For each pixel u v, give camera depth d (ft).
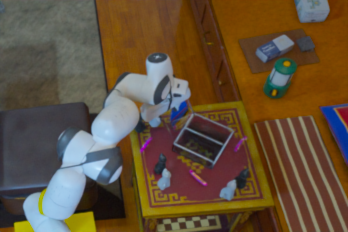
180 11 10.492
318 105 7.200
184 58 9.851
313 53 7.646
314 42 7.766
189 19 10.339
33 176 7.485
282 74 6.914
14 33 10.946
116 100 5.002
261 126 7.166
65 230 5.291
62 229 5.284
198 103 9.269
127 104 4.902
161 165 6.358
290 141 6.975
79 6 11.030
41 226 5.345
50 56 10.432
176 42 10.089
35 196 5.514
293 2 8.235
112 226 8.334
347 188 6.514
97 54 10.245
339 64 7.485
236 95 7.814
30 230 6.677
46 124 7.919
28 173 7.523
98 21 10.732
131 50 10.181
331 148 6.832
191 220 7.720
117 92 5.371
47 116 7.997
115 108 4.819
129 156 8.949
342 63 7.486
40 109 8.098
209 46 9.275
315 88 7.347
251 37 7.999
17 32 10.946
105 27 10.620
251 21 8.188
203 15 9.460
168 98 5.930
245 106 7.513
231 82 7.970
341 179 6.588
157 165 6.396
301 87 7.396
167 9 10.582
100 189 8.687
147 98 5.449
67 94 9.855
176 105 6.191
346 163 6.506
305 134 6.990
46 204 5.047
